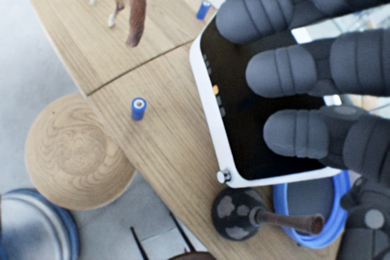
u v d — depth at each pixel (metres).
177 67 0.267
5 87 1.003
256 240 0.237
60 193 0.406
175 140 0.239
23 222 0.670
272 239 0.244
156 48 0.265
